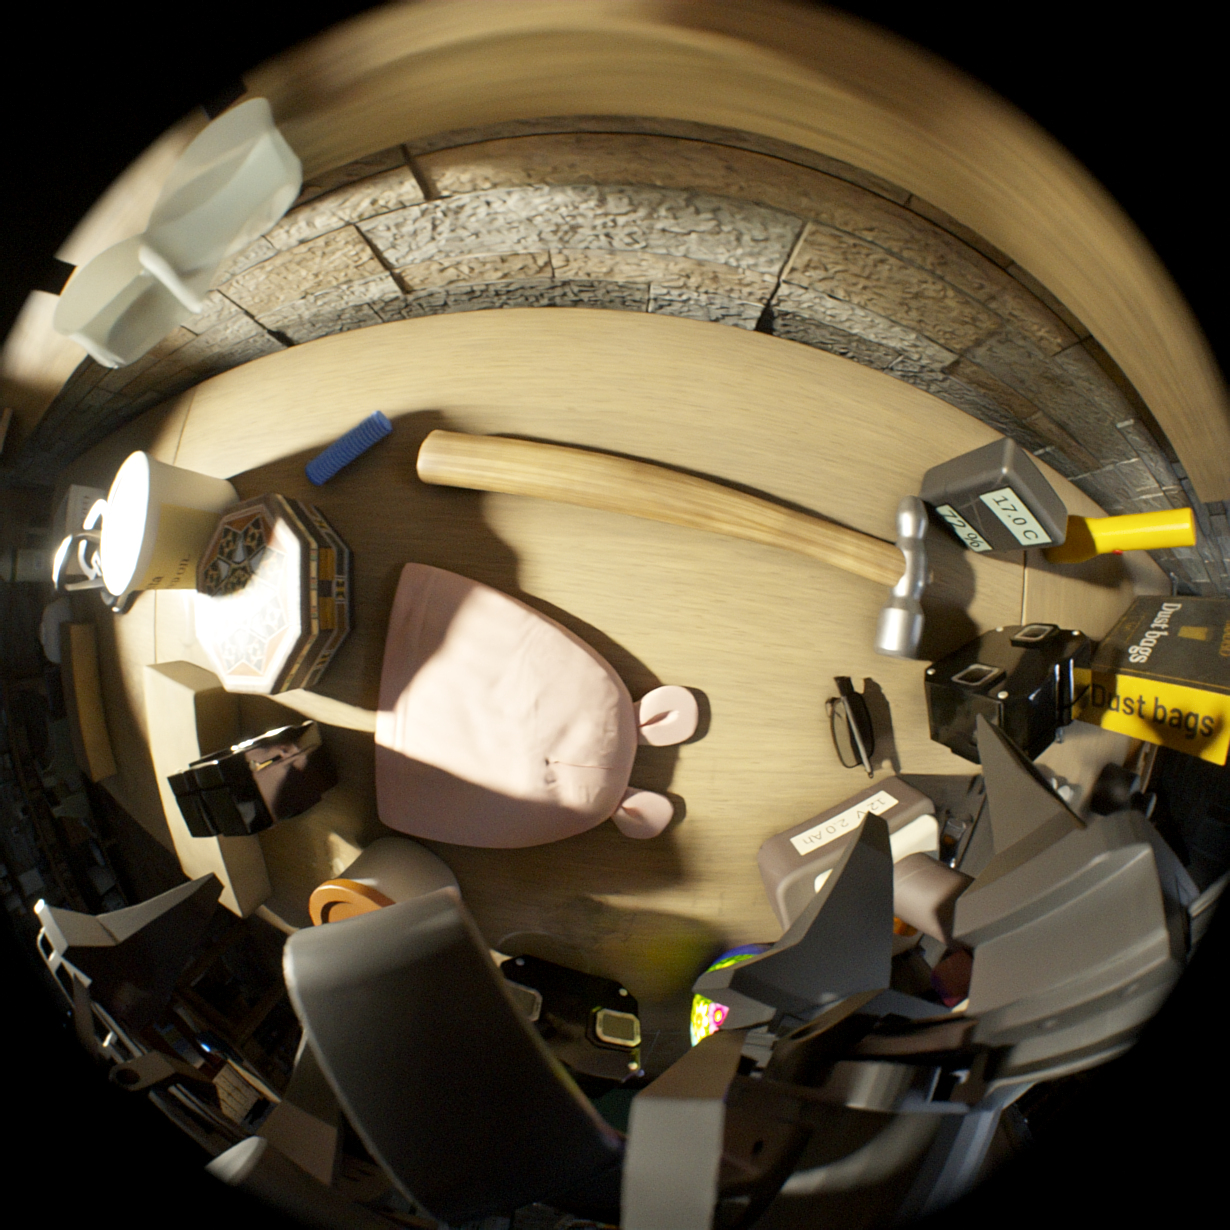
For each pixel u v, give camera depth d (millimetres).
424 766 209
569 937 236
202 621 176
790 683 219
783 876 186
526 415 212
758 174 92
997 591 210
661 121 70
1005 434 218
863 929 85
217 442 217
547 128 76
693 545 216
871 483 209
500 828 214
